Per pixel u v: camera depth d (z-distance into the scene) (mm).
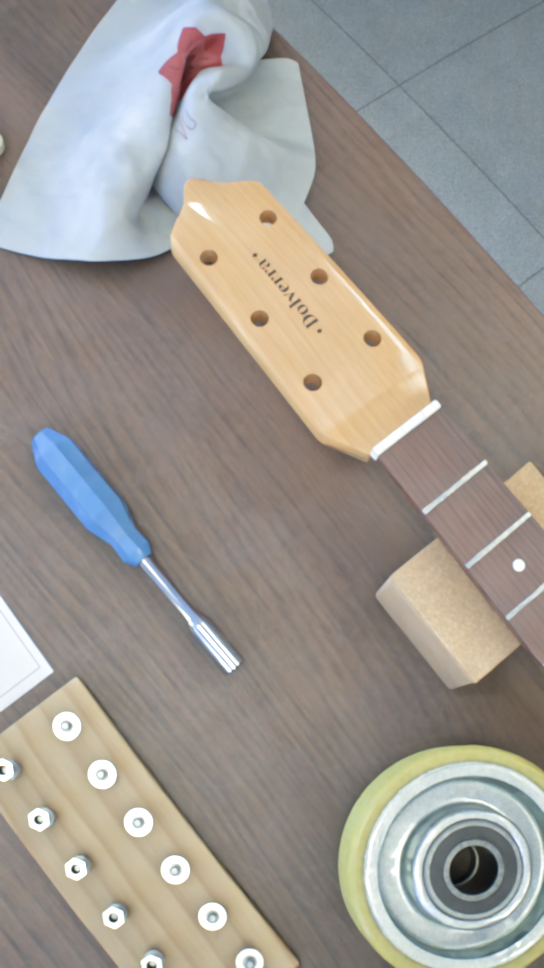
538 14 1735
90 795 541
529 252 1601
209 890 530
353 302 551
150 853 534
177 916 526
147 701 567
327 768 562
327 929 538
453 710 573
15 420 606
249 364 621
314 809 556
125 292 630
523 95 1682
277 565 591
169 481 600
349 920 540
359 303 551
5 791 539
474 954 493
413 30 1708
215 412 613
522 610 503
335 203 653
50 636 574
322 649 579
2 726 559
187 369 619
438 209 655
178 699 568
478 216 1613
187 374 618
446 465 521
